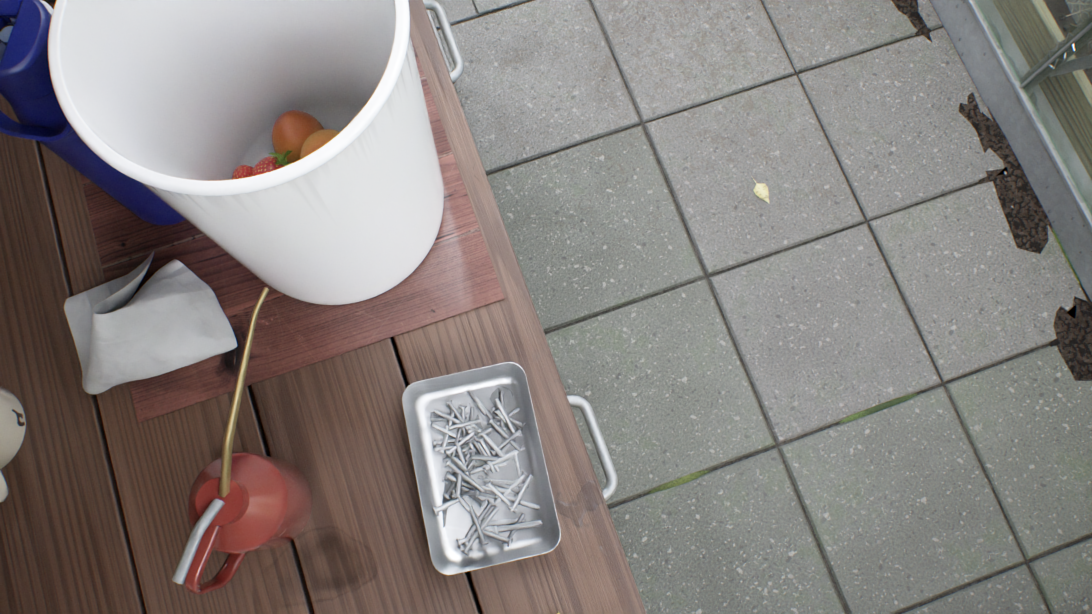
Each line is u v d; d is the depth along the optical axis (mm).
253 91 666
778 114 1710
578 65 1734
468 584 647
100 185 629
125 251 707
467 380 675
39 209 718
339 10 586
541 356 690
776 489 1527
